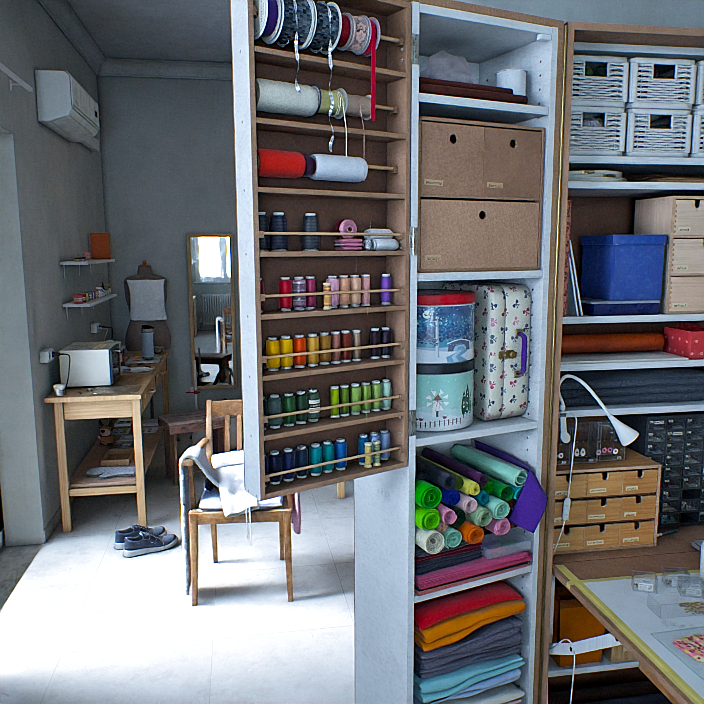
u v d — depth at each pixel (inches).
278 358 54.86
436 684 67.06
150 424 208.25
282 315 53.02
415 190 58.88
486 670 69.52
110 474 160.88
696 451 82.22
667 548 77.12
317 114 55.65
